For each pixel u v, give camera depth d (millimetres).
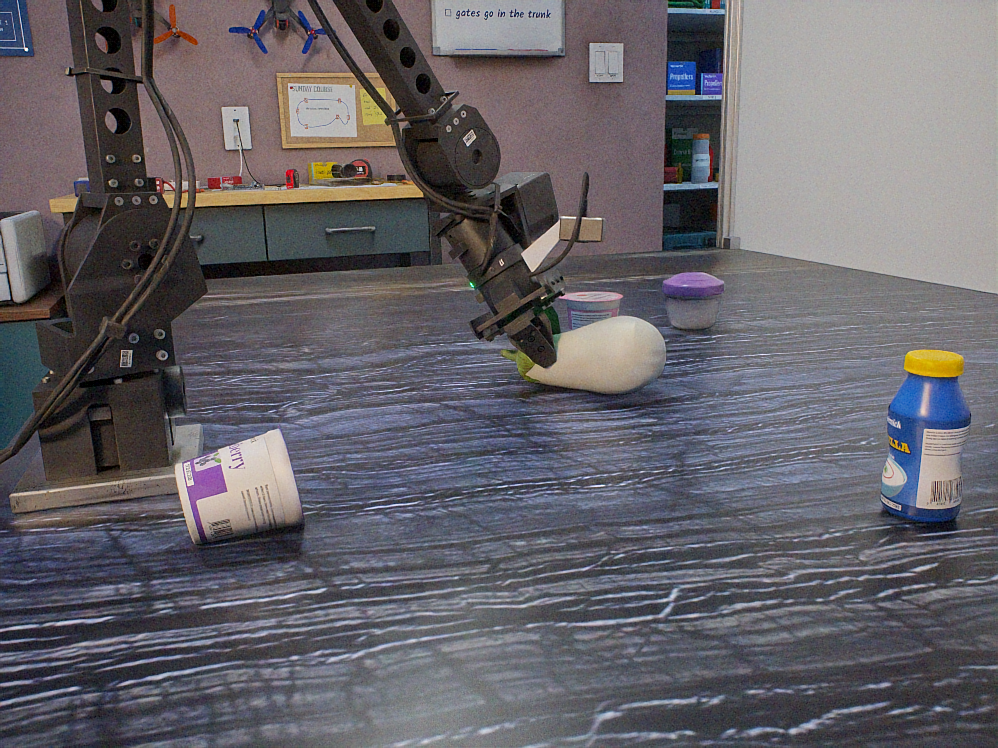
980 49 1312
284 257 2106
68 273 650
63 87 2270
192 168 593
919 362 526
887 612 441
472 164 805
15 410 1969
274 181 2488
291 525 546
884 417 751
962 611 440
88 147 617
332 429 759
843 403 794
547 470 648
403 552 521
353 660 411
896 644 412
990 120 1307
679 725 359
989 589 460
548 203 879
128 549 535
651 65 2760
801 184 1756
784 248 1832
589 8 2655
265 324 1244
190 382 932
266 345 1105
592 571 492
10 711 380
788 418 755
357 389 886
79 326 591
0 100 2233
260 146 2454
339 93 2478
